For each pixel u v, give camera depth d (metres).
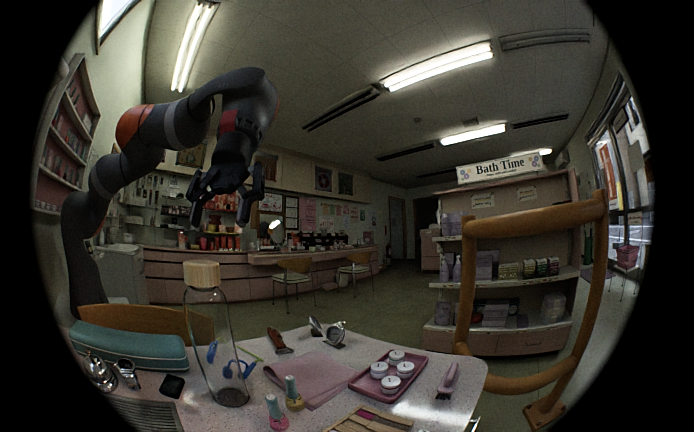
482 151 3.529
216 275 0.208
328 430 0.120
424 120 2.626
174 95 1.622
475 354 0.895
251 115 0.338
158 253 1.687
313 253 3.166
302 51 1.455
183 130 0.348
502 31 0.888
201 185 0.284
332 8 1.018
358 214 5.026
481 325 1.009
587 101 0.990
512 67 1.251
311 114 2.528
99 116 0.454
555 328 0.526
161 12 0.564
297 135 3.102
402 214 6.888
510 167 1.223
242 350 0.328
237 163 0.313
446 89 1.892
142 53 0.783
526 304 0.942
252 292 2.546
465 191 1.470
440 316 1.219
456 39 1.170
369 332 1.736
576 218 0.302
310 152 3.815
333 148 3.663
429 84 1.856
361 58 1.569
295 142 3.350
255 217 3.145
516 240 1.130
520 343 0.687
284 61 1.554
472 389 0.165
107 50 0.270
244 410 0.147
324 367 0.294
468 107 2.160
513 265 0.975
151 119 0.314
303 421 0.150
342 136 3.196
